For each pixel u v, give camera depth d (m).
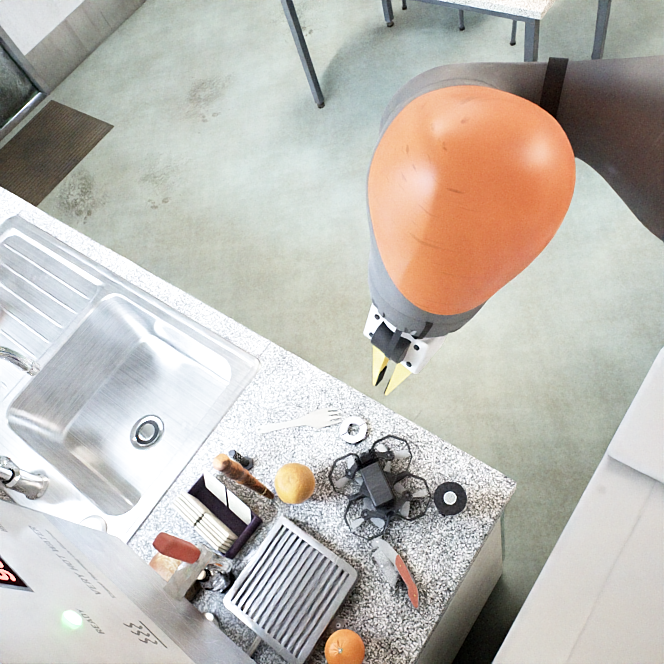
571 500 1.797
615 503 0.428
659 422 0.435
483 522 0.968
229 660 0.592
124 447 1.397
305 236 2.528
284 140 2.837
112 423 1.436
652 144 0.379
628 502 0.427
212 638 0.622
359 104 2.828
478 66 0.415
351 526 1.016
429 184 0.338
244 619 0.964
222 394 1.196
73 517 1.148
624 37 2.623
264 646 0.960
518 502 1.830
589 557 0.416
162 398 1.435
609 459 0.443
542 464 1.865
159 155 3.006
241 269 2.527
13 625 0.364
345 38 3.086
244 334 1.254
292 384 1.171
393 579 0.948
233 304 2.450
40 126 3.367
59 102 3.444
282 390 1.170
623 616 0.396
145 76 3.358
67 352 1.380
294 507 1.055
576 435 1.882
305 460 1.091
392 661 0.907
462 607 1.247
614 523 0.422
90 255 1.478
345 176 2.634
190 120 3.077
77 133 3.256
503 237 0.354
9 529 0.514
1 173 3.252
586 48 2.646
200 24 3.470
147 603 0.584
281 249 2.526
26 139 3.341
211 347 1.256
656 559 0.406
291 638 0.952
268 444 1.124
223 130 2.978
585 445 1.861
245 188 2.749
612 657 0.387
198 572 0.674
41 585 0.449
